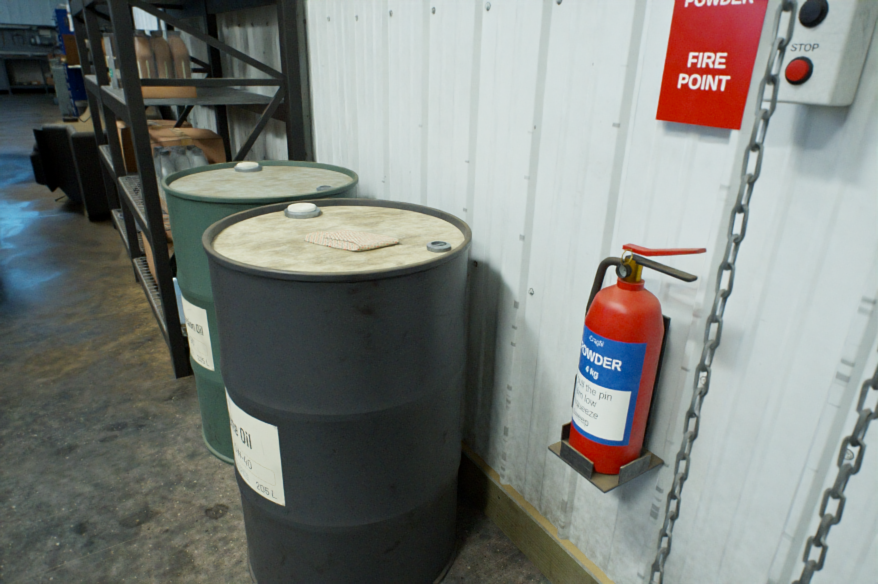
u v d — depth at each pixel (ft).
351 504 3.973
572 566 4.533
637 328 3.016
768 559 3.159
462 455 5.692
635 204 3.457
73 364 7.920
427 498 4.269
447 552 4.851
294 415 3.678
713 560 3.471
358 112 6.357
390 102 5.710
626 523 4.038
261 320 3.503
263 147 9.582
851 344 2.546
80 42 12.208
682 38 2.932
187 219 5.142
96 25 9.077
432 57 4.956
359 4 5.871
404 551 4.322
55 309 9.544
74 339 8.592
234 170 6.312
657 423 3.634
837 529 2.813
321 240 4.020
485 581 4.826
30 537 5.130
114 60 8.470
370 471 3.901
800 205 2.674
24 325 8.974
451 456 4.475
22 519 5.321
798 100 2.354
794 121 2.625
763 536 3.158
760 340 2.960
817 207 2.614
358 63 6.136
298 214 4.547
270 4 7.396
